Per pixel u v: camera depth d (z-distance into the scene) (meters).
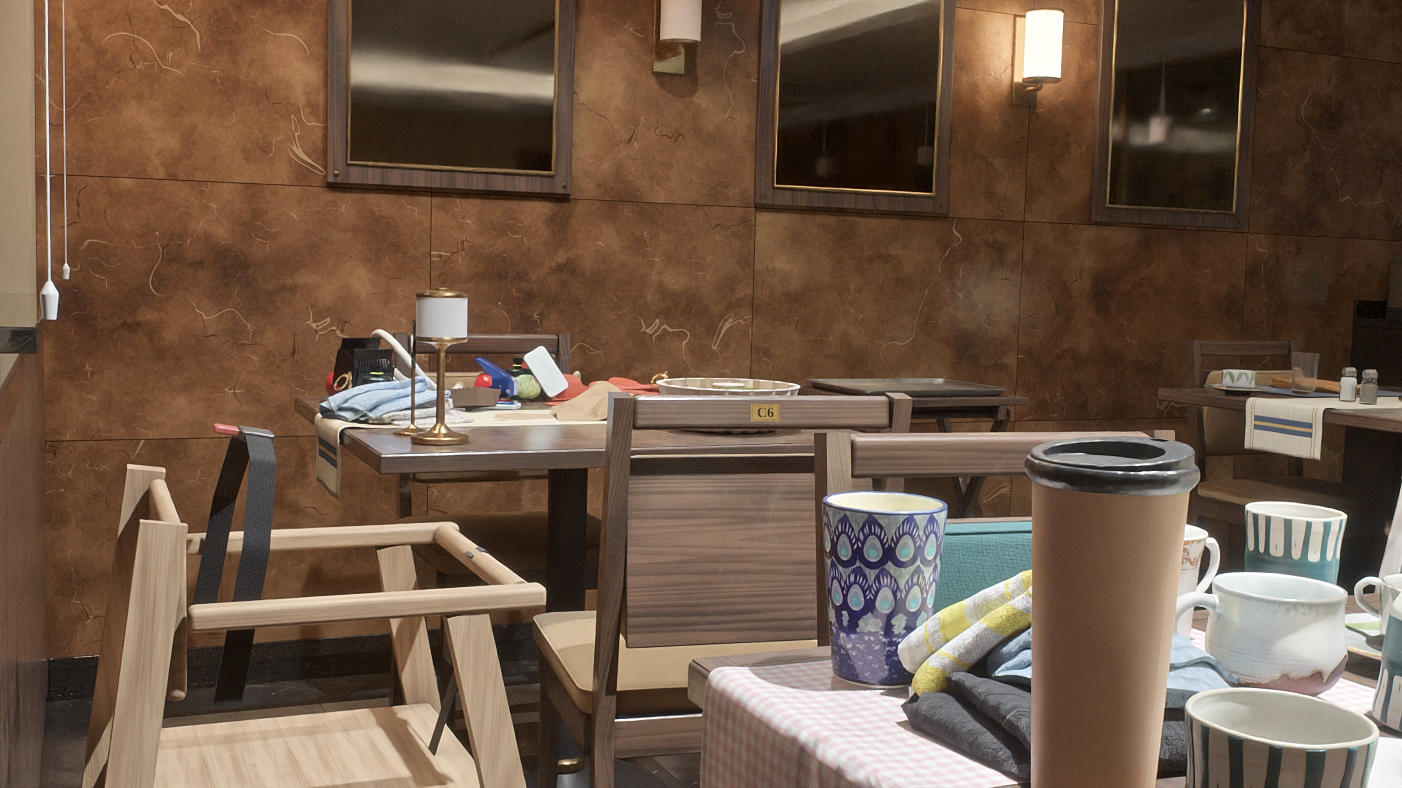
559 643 2.107
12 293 2.698
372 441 2.229
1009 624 0.903
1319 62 4.634
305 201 3.365
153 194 3.226
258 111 3.302
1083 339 4.342
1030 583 0.916
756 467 1.881
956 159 4.095
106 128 3.172
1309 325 4.724
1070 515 0.691
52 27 3.108
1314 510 1.208
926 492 4.160
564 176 3.597
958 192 4.108
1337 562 1.163
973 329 4.174
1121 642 0.688
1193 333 4.520
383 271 3.455
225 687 1.296
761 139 3.812
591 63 3.621
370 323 3.454
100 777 1.582
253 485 1.332
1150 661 0.694
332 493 2.434
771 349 3.908
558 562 2.669
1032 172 4.208
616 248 3.696
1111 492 0.678
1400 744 0.840
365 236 3.430
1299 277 4.685
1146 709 0.697
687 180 3.759
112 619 1.558
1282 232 4.636
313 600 1.297
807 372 3.961
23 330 1.536
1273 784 0.582
